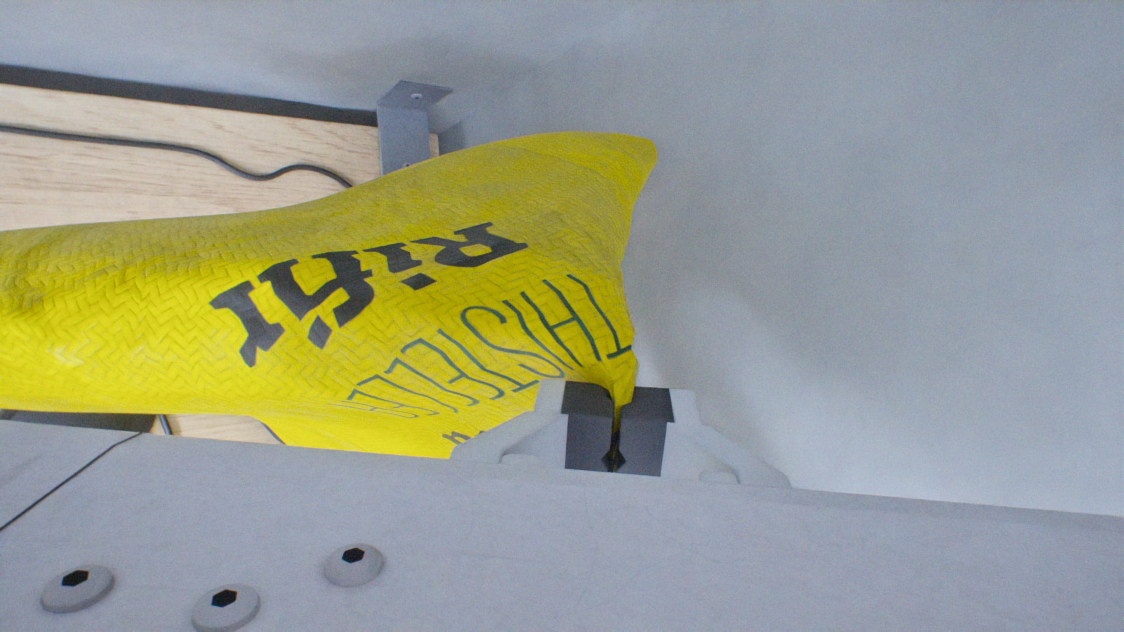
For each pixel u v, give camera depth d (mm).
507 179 226
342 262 164
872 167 289
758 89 334
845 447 307
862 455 300
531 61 473
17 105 409
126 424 414
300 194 498
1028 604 74
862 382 298
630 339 139
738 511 86
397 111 538
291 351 160
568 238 168
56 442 91
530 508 84
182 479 85
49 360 177
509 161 250
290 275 162
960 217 261
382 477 88
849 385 303
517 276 154
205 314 165
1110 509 228
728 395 361
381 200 236
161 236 196
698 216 371
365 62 456
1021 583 77
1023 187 243
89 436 94
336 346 157
